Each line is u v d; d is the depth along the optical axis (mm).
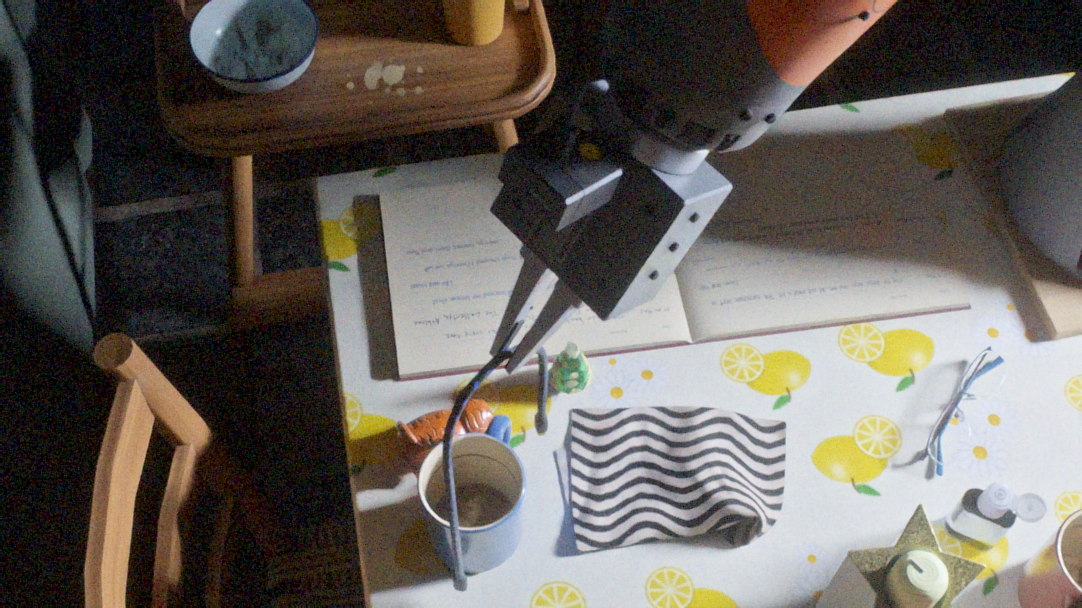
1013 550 1067
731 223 1212
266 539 1329
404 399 1120
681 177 672
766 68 604
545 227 708
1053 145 1168
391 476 1084
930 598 909
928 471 1100
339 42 1338
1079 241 1166
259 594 1810
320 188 1231
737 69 604
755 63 601
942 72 2334
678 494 1067
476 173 1245
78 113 1908
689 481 1072
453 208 1211
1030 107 1289
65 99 1852
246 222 1611
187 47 1329
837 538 1067
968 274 1203
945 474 1099
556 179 618
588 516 1066
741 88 612
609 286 694
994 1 2427
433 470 1011
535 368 1139
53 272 1628
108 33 2323
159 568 1071
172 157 2188
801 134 1281
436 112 1281
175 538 1098
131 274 2069
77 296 1737
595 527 1058
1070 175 1151
